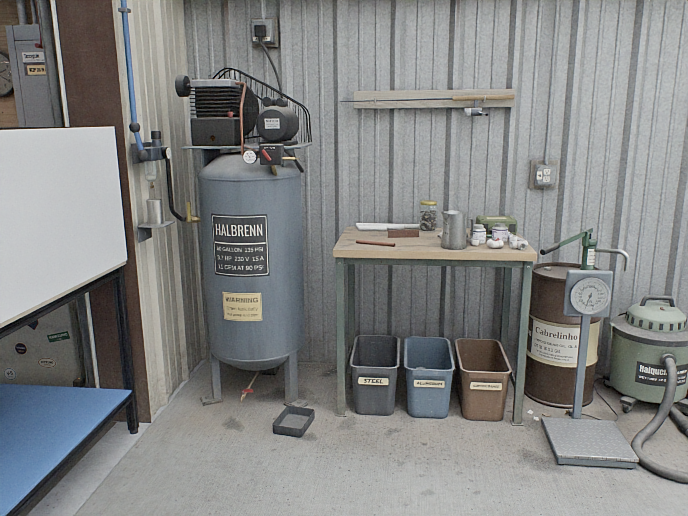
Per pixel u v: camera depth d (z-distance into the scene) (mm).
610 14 2931
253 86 3226
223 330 2882
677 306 3228
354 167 3265
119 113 2525
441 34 3048
